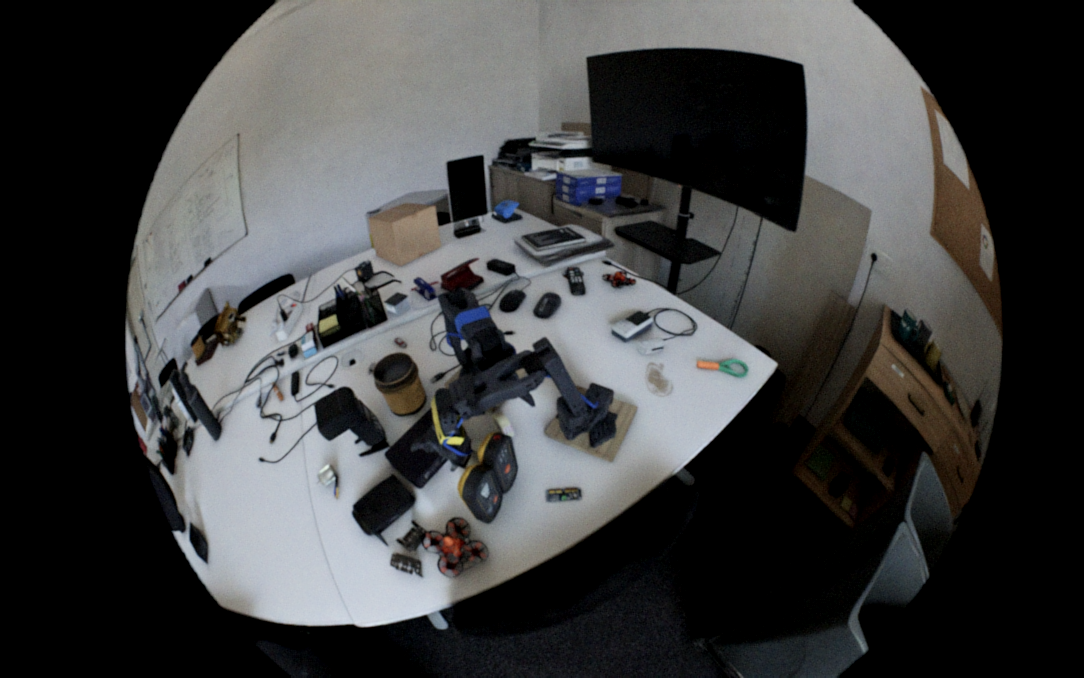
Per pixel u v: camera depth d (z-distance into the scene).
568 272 1.135
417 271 1.183
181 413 0.400
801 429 1.403
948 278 0.378
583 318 0.956
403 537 0.431
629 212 1.499
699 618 0.724
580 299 1.037
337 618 0.238
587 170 1.710
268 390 0.668
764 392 1.313
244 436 0.508
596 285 1.109
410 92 1.773
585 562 0.479
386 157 2.010
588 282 1.125
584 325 0.929
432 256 1.290
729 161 0.981
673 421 0.659
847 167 0.759
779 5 0.406
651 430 0.643
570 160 1.718
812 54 0.522
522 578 0.598
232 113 0.603
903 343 0.570
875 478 0.871
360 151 1.837
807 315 1.215
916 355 0.507
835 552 0.460
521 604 0.327
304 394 0.675
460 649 0.627
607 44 1.500
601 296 1.053
